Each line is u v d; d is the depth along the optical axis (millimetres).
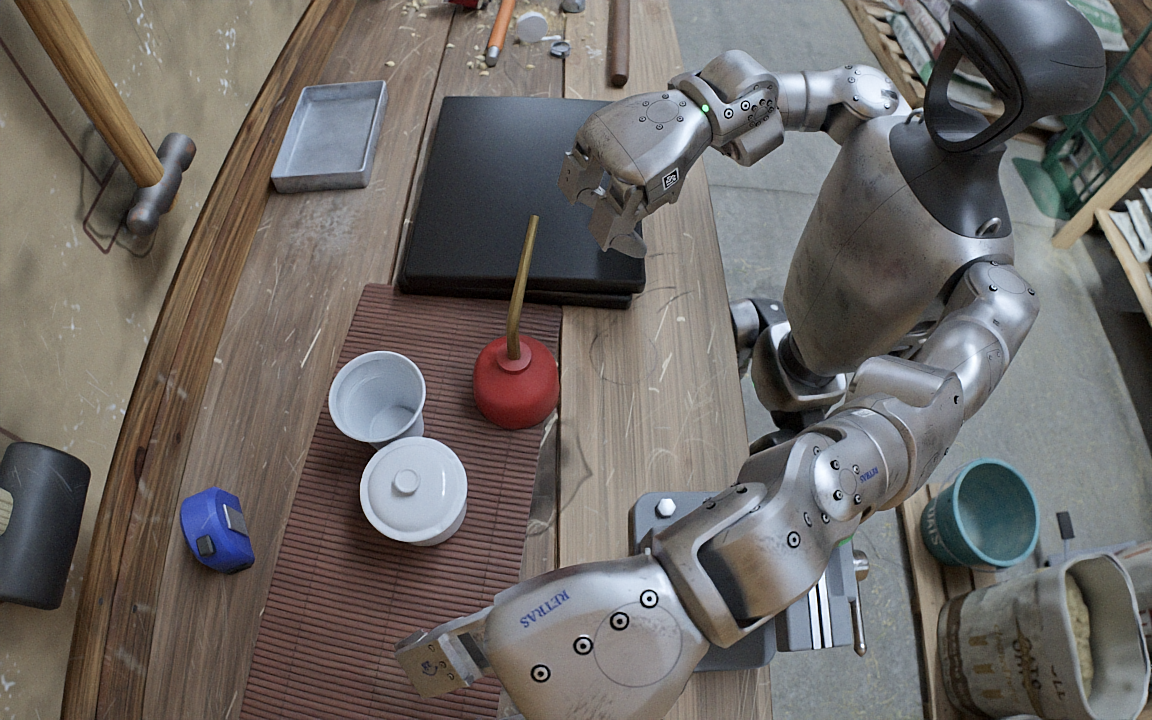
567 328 649
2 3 252
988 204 453
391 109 813
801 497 249
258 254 680
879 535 1451
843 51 2535
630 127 414
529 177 696
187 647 468
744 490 248
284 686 457
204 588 495
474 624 238
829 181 583
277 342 624
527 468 568
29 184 310
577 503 559
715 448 592
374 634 487
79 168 359
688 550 235
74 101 341
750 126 421
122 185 414
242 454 561
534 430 587
